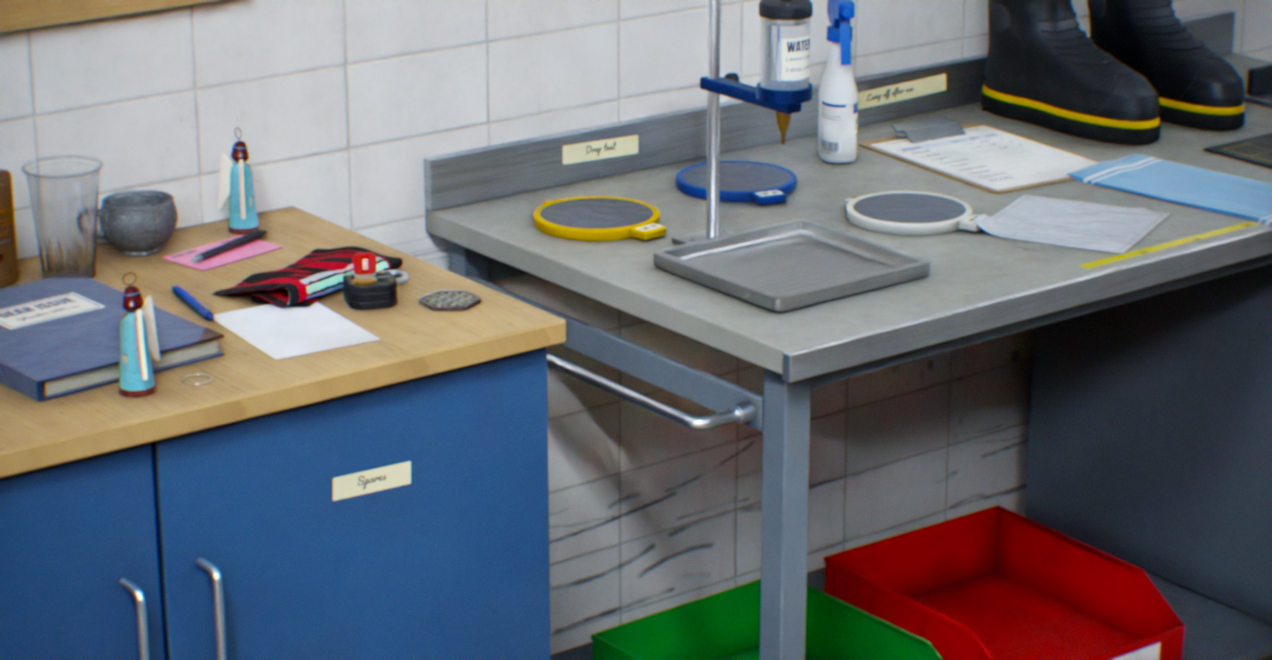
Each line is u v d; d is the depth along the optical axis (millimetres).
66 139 3307
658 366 3330
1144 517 4239
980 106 4200
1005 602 4113
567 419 3903
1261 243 3564
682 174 3768
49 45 3262
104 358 2875
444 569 3083
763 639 3268
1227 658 3930
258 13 3429
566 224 3535
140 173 3382
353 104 3550
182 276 3230
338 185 3567
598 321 3894
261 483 2902
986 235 3535
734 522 4157
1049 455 4383
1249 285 3979
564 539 3955
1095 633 4006
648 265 3409
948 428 4399
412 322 3066
